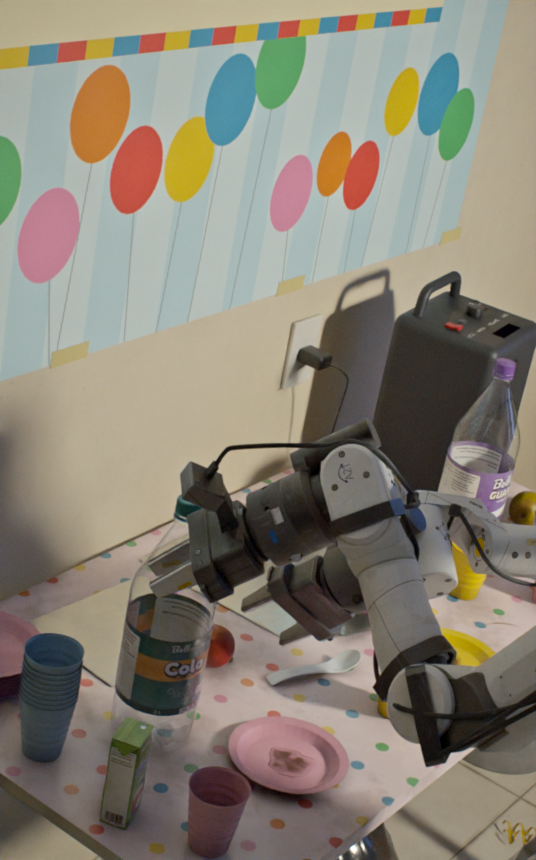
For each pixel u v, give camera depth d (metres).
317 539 1.689
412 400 2.545
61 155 1.924
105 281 2.093
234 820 1.742
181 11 1.967
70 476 2.206
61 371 2.097
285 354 2.542
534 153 2.983
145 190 2.084
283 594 1.972
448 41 2.558
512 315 2.602
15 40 1.758
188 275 2.239
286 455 2.678
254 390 2.510
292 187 2.363
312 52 2.263
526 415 3.475
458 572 2.346
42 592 2.190
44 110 1.868
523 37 2.763
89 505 2.271
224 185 2.222
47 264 1.985
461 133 2.718
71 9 1.810
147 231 2.123
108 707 1.982
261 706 2.040
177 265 2.208
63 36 1.817
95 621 2.143
